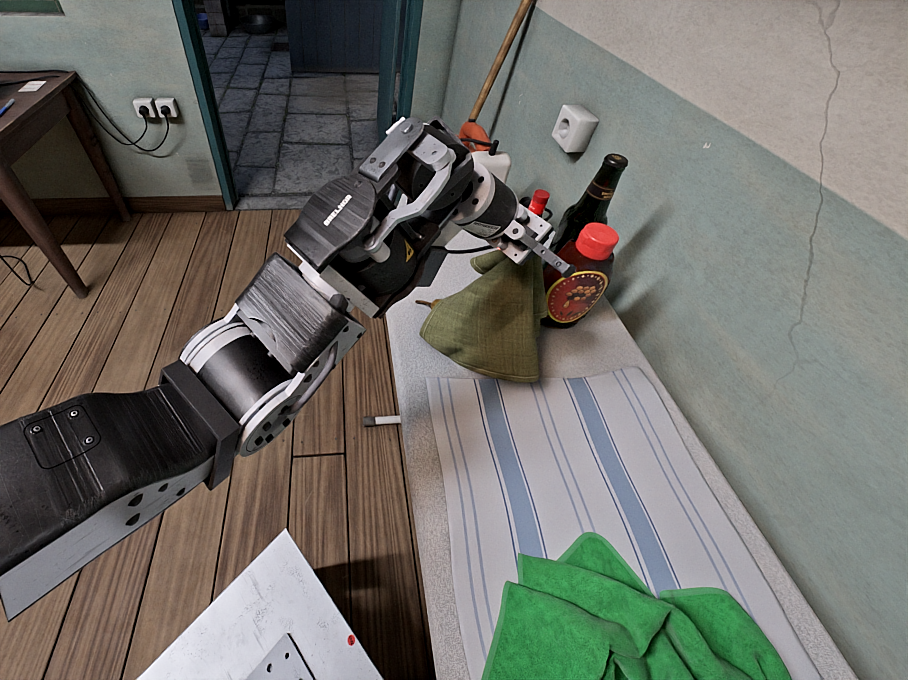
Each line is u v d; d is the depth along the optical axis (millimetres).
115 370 1445
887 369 370
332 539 1095
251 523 1118
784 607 366
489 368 495
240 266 1843
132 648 933
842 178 400
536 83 990
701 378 561
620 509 420
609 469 448
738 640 338
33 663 911
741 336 504
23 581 171
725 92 516
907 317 356
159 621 967
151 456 215
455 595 366
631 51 675
